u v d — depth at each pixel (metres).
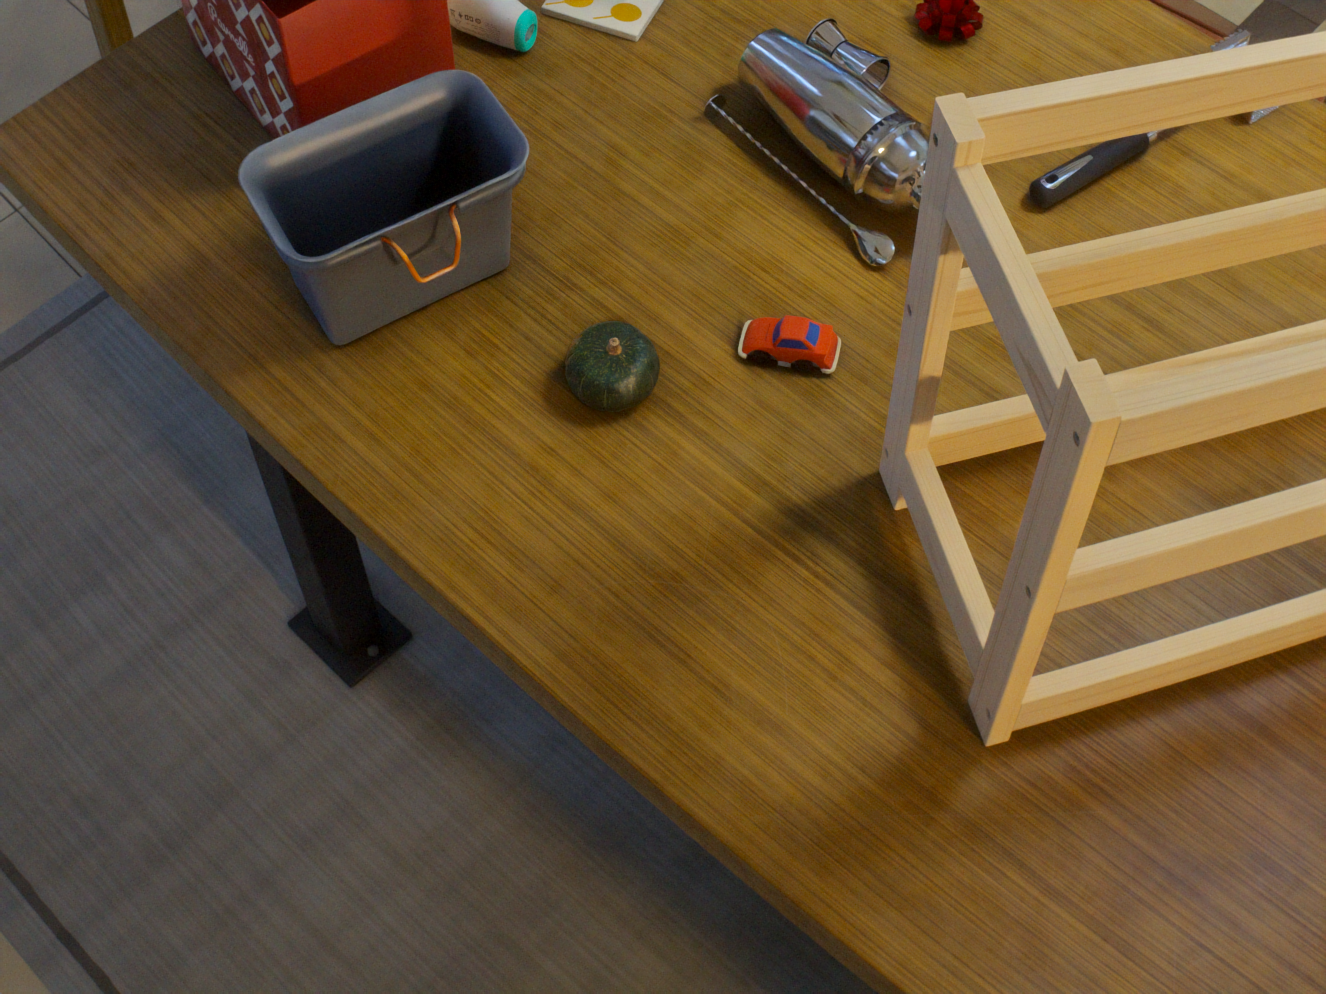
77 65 2.700
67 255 2.439
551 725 1.982
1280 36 2.805
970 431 1.307
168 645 2.028
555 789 1.928
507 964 1.784
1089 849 1.136
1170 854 1.133
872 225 1.511
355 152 1.407
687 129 1.582
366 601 1.987
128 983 1.740
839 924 1.100
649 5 1.678
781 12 1.689
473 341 1.419
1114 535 1.307
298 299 1.442
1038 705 1.160
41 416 2.244
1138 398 0.913
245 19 1.452
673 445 1.356
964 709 1.209
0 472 2.182
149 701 1.976
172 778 1.911
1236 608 1.264
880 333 1.434
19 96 2.651
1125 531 1.310
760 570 1.283
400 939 1.798
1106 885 1.118
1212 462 1.353
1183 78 1.076
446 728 1.974
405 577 1.305
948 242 1.094
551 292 1.455
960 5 1.669
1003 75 1.638
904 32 1.674
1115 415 0.899
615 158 1.557
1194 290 1.470
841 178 1.495
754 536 1.303
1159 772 1.175
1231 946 1.086
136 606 2.062
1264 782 1.168
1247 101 1.110
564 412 1.374
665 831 1.897
